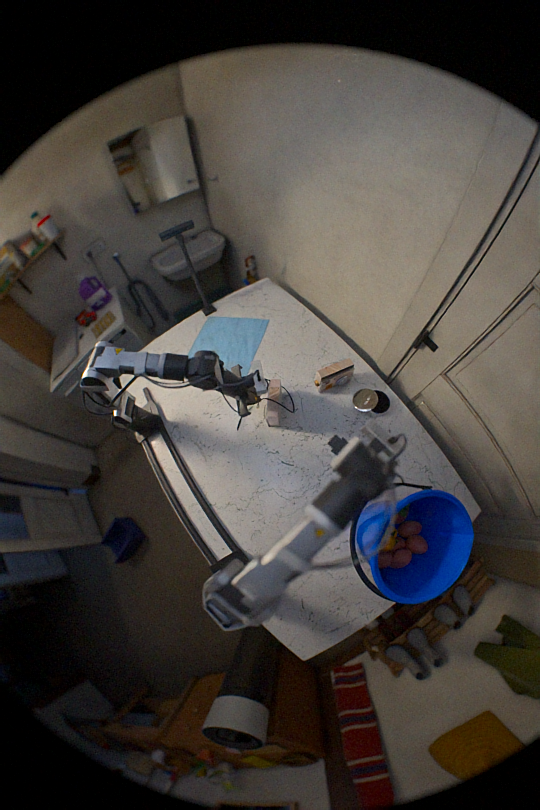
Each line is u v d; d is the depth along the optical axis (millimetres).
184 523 610
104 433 1428
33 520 640
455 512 420
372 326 726
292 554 242
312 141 239
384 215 356
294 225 610
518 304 261
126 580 1145
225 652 1021
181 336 839
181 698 593
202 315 873
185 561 1240
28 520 597
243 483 672
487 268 265
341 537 627
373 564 369
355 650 1009
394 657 618
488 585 747
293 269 840
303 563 240
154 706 542
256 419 732
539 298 206
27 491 689
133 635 974
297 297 989
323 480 678
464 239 253
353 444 310
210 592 248
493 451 549
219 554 604
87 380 312
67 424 1043
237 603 226
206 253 967
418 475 682
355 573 592
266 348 814
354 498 256
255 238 851
